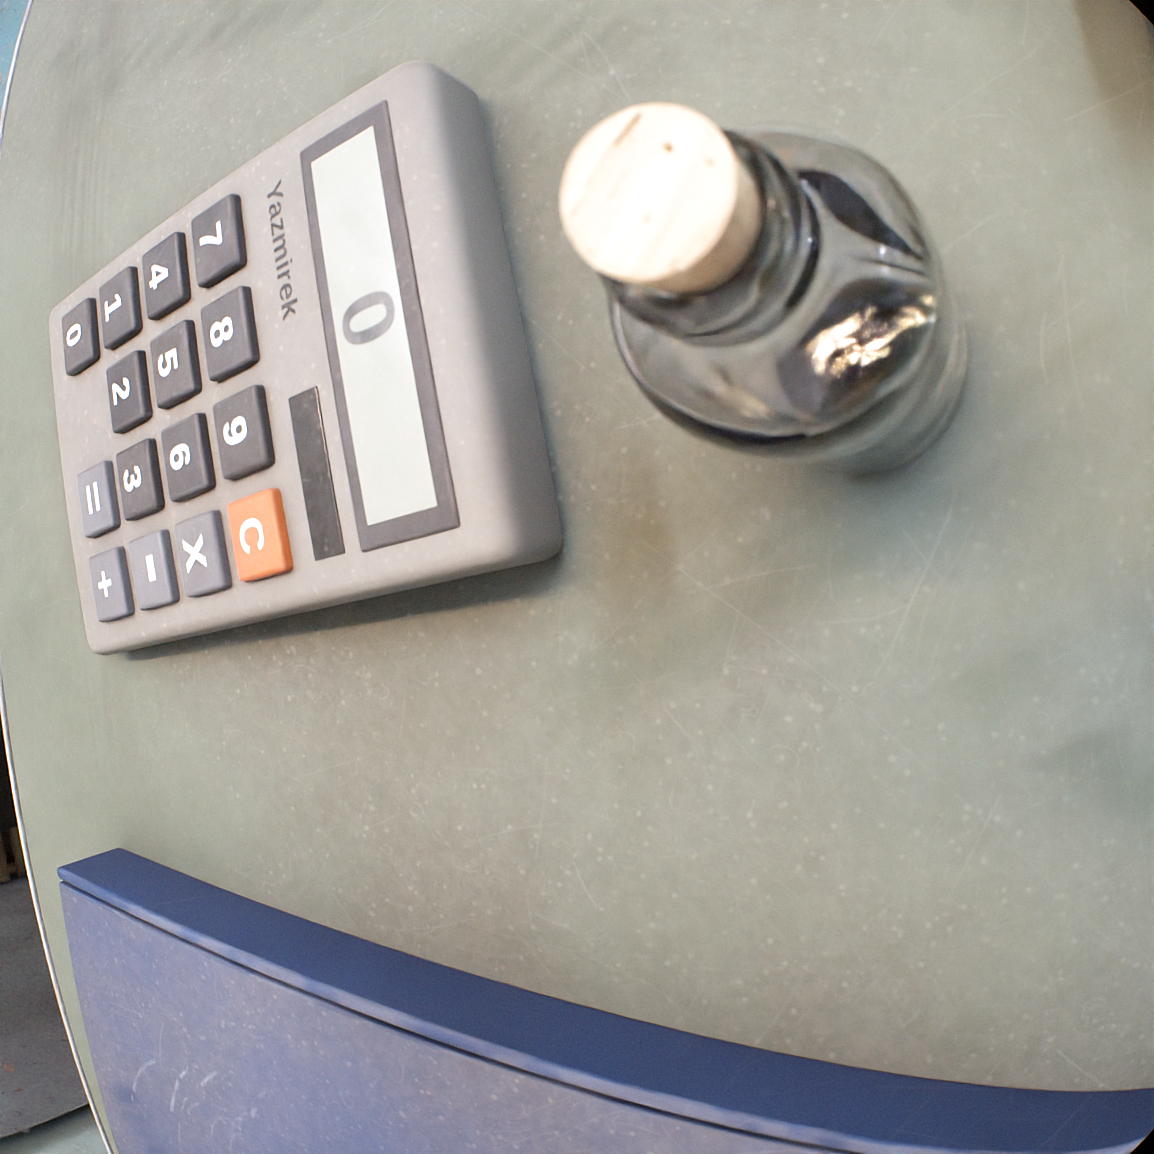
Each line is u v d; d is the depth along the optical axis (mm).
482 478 171
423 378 174
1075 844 150
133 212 249
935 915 163
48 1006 1237
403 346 176
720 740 180
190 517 217
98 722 270
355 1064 199
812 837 173
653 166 73
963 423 155
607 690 191
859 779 168
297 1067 208
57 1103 958
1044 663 152
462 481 173
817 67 160
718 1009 184
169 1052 233
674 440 180
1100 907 148
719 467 176
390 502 181
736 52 167
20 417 281
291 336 194
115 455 233
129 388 223
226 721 242
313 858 232
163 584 220
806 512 169
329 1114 205
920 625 161
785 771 175
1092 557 146
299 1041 206
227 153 230
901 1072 167
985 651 156
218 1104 226
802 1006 176
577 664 193
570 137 185
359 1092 199
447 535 176
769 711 175
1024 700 154
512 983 207
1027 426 150
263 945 217
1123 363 141
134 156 248
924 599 161
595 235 75
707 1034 186
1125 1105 137
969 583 157
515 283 193
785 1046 178
